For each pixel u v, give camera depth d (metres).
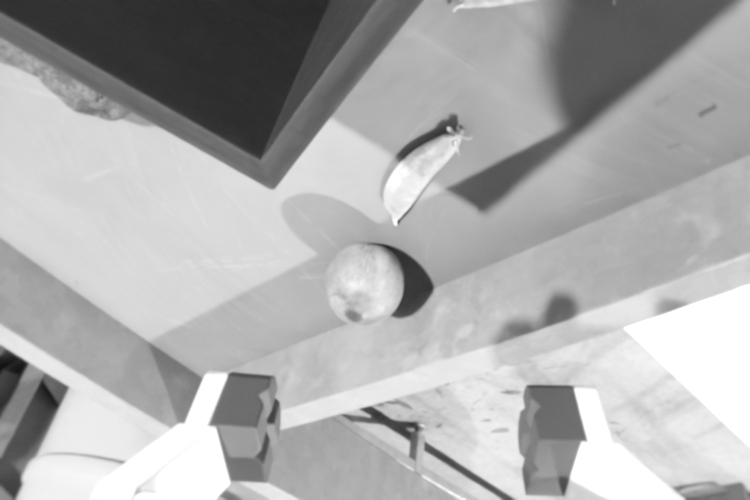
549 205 0.380
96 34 0.189
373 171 0.381
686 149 0.332
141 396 0.559
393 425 2.216
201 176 0.407
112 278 0.515
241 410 0.117
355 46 0.165
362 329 0.488
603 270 0.354
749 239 0.296
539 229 0.397
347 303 0.397
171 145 0.389
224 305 0.518
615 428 2.016
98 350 0.540
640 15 0.280
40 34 0.176
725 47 0.283
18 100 0.378
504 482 2.488
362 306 0.396
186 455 0.108
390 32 0.160
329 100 0.180
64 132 0.394
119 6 0.202
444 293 0.445
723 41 0.281
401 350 0.439
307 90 0.185
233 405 0.118
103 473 0.823
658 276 0.324
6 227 0.485
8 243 0.501
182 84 0.200
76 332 0.528
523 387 1.890
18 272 0.501
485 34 0.302
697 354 0.520
